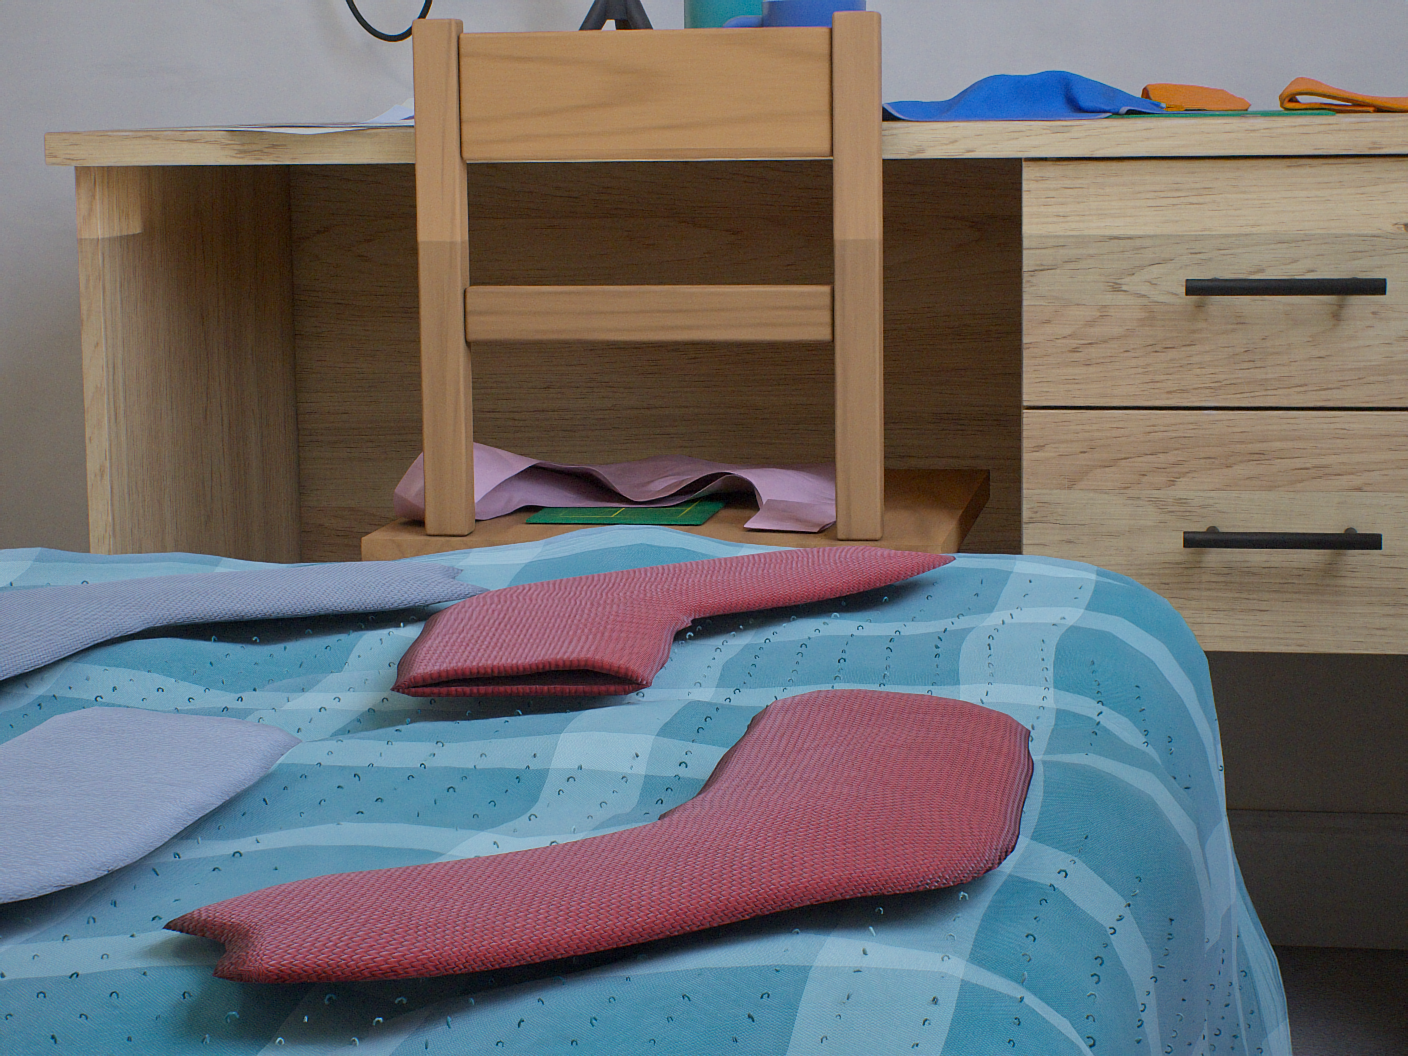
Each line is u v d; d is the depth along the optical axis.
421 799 0.869
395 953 0.668
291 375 2.840
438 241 2.237
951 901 0.748
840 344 2.198
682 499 2.402
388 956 0.667
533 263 2.802
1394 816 2.781
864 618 1.147
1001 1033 0.640
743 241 2.767
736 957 0.684
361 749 0.932
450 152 2.226
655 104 2.202
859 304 2.192
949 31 2.758
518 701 1.036
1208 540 2.187
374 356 2.838
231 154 2.297
